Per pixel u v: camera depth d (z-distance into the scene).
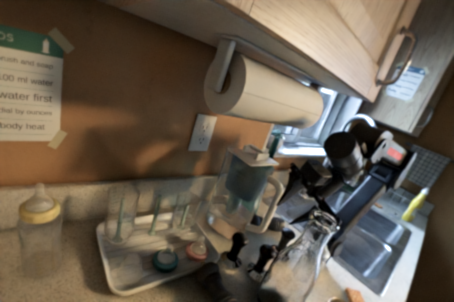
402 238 0.971
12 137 0.371
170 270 0.453
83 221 0.509
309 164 0.404
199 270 0.446
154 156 0.589
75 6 0.349
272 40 0.276
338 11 0.303
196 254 0.506
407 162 0.561
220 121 0.679
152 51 0.464
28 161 0.407
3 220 0.405
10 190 0.392
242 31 0.281
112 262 0.429
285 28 0.245
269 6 0.218
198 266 0.495
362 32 0.367
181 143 0.626
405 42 1.177
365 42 0.392
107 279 0.380
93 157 0.487
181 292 0.427
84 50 0.387
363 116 0.907
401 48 1.193
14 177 0.403
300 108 0.454
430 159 1.361
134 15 0.411
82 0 0.351
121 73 0.446
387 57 0.472
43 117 0.389
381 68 0.477
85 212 0.512
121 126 0.497
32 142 0.398
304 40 0.275
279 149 1.035
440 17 1.054
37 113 0.380
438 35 1.064
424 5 1.103
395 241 1.009
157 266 0.446
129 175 0.567
